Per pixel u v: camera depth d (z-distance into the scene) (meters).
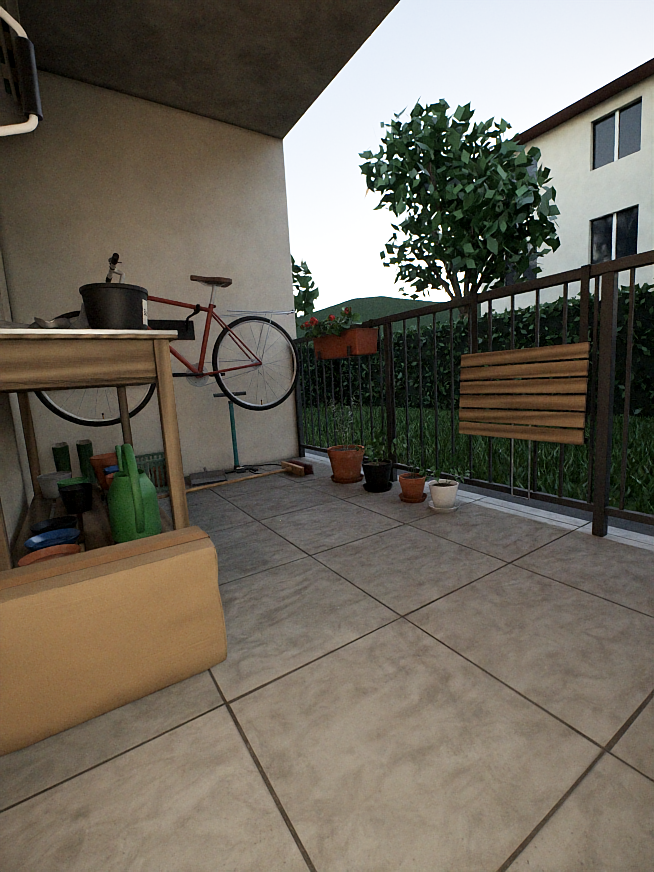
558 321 5.338
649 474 2.204
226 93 2.627
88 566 0.831
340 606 1.162
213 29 2.136
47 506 1.678
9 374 0.910
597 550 1.407
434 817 0.587
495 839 0.552
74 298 2.522
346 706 0.803
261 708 0.811
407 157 8.214
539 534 1.579
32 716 0.745
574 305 5.143
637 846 0.529
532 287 1.609
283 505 2.157
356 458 2.506
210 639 0.925
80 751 0.731
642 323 4.554
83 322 1.050
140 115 2.622
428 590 1.220
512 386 1.670
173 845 0.568
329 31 2.196
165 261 2.793
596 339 1.451
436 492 1.887
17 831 0.595
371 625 1.064
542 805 0.592
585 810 0.579
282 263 3.274
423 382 7.499
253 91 2.625
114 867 0.543
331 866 0.534
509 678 0.849
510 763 0.661
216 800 0.629
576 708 0.761
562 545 1.465
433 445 3.547
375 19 2.136
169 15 2.034
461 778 0.642
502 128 9.244
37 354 0.936
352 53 2.360
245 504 2.217
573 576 1.244
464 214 8.621
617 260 1.351
